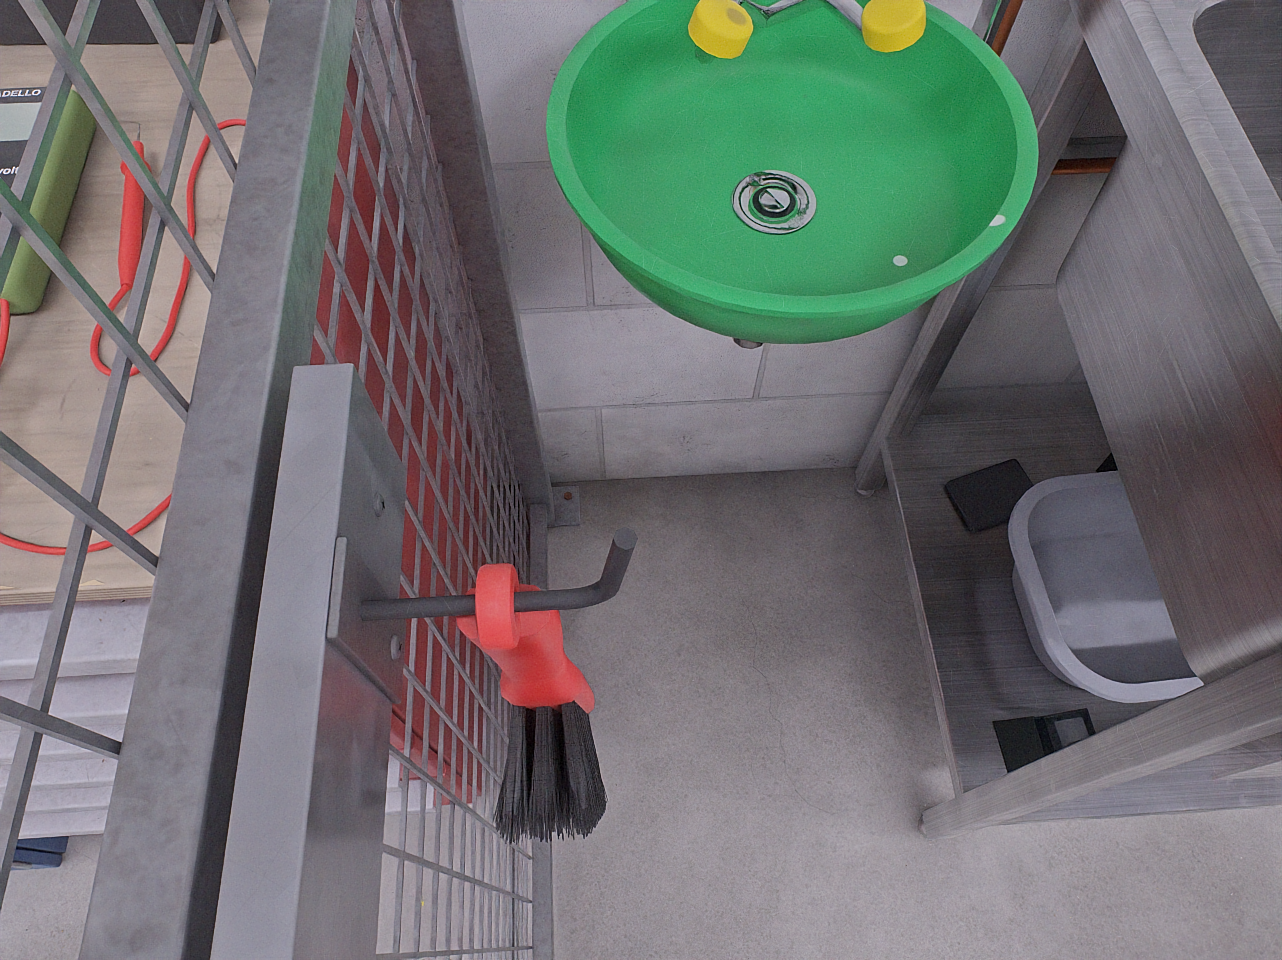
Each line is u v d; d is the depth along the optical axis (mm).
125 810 213
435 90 694
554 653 305
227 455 258
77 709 544
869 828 1222
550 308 1066
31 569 413
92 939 201
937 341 1071
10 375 463
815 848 1210
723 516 1438
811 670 1323
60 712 543
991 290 1086
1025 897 1183
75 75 221
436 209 734
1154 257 681
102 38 576
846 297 483
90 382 461
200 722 223
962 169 600
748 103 653
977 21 598
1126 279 722
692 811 1232
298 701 215
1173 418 672
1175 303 659
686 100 650
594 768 429
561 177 525
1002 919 1170
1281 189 804
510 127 828
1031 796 872
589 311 1075
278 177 309
